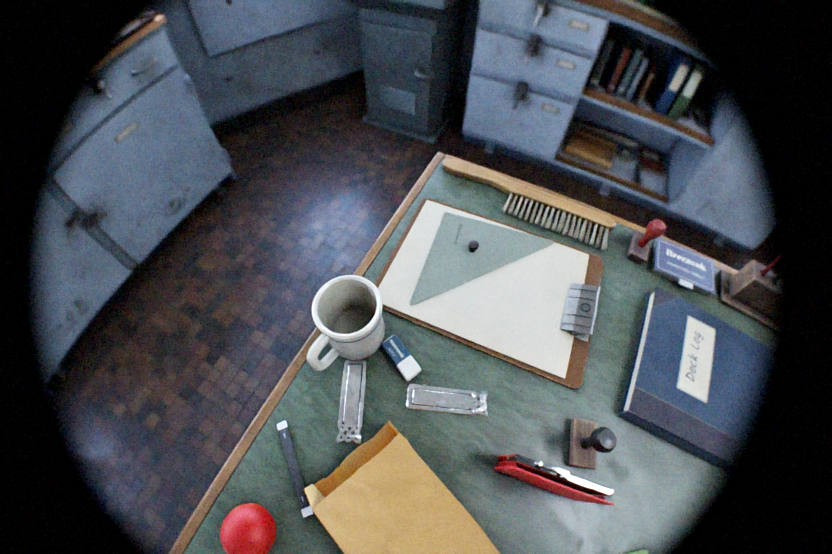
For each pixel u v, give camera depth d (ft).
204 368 4.245
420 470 1.045
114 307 4.694
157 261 5.114
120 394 4.034
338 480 1.170
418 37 4.947
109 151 3.713
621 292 1.599
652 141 5.844
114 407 3.942
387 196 5.752
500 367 1.422
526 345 1.454
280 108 6.865
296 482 1.183
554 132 5.235
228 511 1.141
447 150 6.350
